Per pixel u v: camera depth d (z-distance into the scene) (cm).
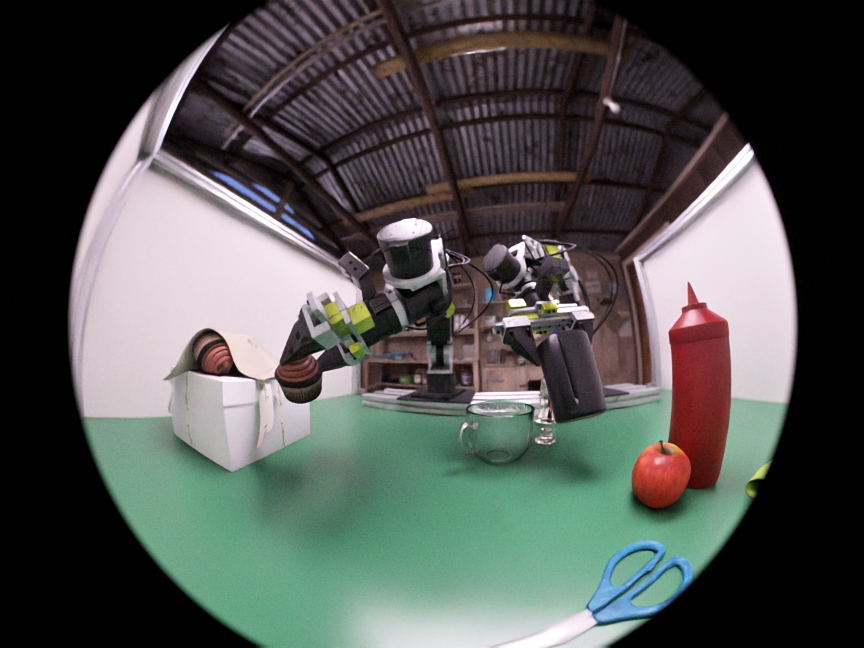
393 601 5.7
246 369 22.6
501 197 202.5
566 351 24.0
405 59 53.1
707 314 9.9
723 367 7.7
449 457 29.3
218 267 33.9
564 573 6.2
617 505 10.9
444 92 102.5
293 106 85.2
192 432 15.4
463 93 103.6
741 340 15.7
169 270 21.5
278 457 22.3
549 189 179.0
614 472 16.4
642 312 182.6
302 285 63.3
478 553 10.1
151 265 17.1
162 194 15.5
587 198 174.1
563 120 104.0
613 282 215.1
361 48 53.1
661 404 33.8
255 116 71.7
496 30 42.4
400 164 178.5
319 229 252.7
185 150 61.1
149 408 15.3
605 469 17.8
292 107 85.5
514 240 254.6
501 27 39.1
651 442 19.5
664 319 48.6
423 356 281.0
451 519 14.7
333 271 79.1
